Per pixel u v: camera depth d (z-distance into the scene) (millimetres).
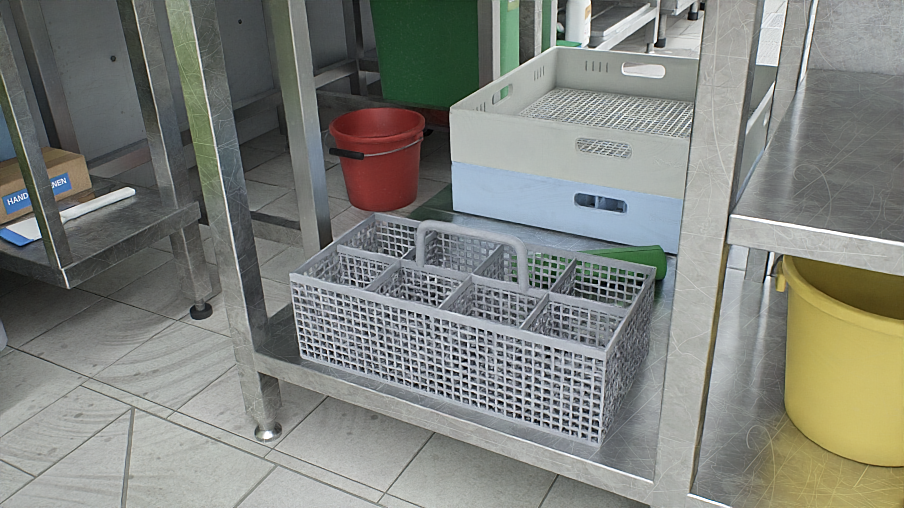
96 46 1879
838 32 1056
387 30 2063
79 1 1818
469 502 1071
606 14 2952
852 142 832
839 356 826
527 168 1375
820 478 857
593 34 2644
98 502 1099
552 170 1353
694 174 690
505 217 1441
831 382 848
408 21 2020
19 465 1169
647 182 1278
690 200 702
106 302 1580
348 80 2789
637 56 1695
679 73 1668
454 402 989
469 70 2001
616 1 3078
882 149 812
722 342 1088
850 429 858
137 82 1304
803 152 812
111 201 1422
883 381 808
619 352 910
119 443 1205
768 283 1223
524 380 920
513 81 1608
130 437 1220
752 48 630
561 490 1085
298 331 1071
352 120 1976
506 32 1951
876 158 791
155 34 1279
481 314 1077
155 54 1287
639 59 1696
